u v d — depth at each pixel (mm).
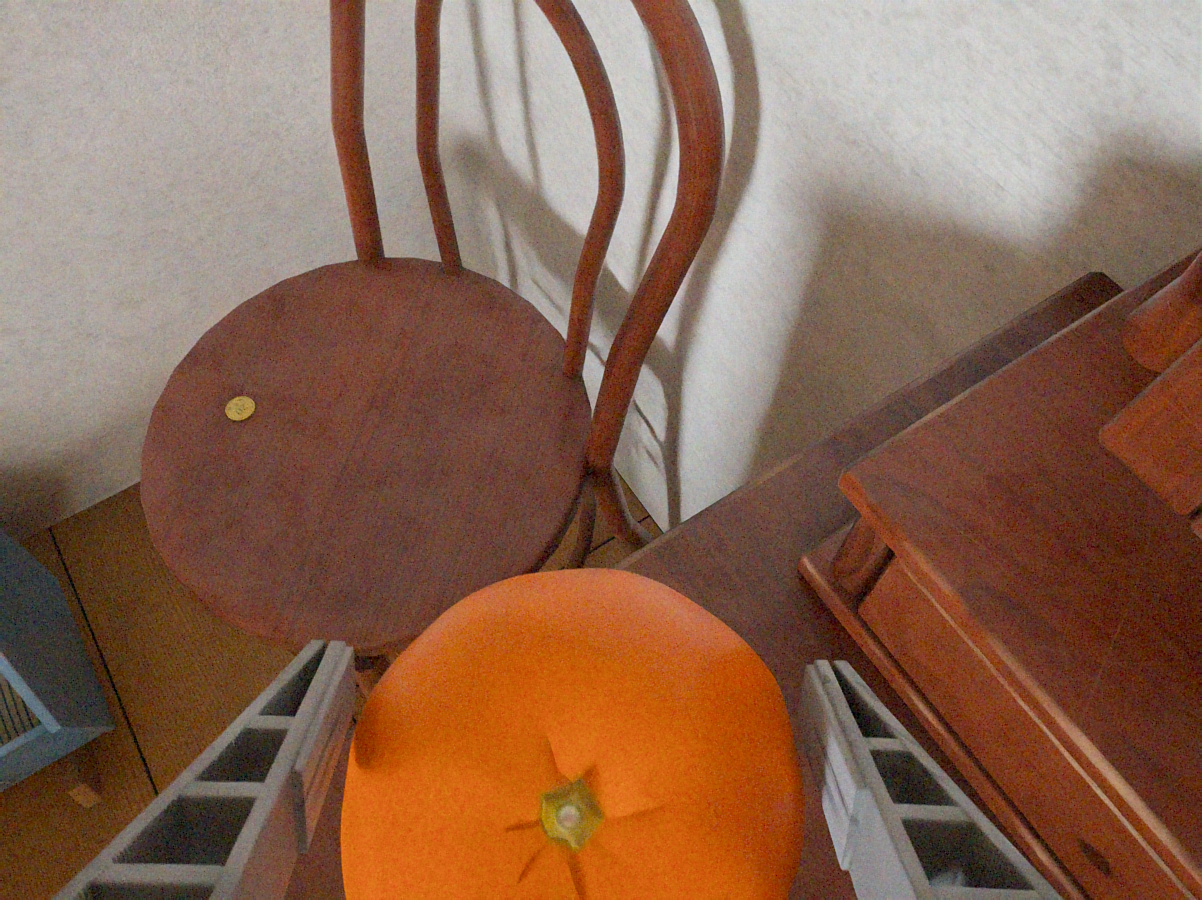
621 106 781
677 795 92
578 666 97
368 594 784
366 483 834
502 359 895
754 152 645
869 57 506
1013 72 432
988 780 317
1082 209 437
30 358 1081
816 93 558
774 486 382
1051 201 449
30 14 812
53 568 1283
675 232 627
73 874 1103
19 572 1084
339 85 809
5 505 1235
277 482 834
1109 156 411
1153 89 380
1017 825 312
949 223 516
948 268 534
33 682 955
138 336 1144
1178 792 247
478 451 848
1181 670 262
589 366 1218
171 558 800
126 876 77
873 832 90
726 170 688
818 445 393
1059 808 285
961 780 328
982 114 459
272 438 856
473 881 91
